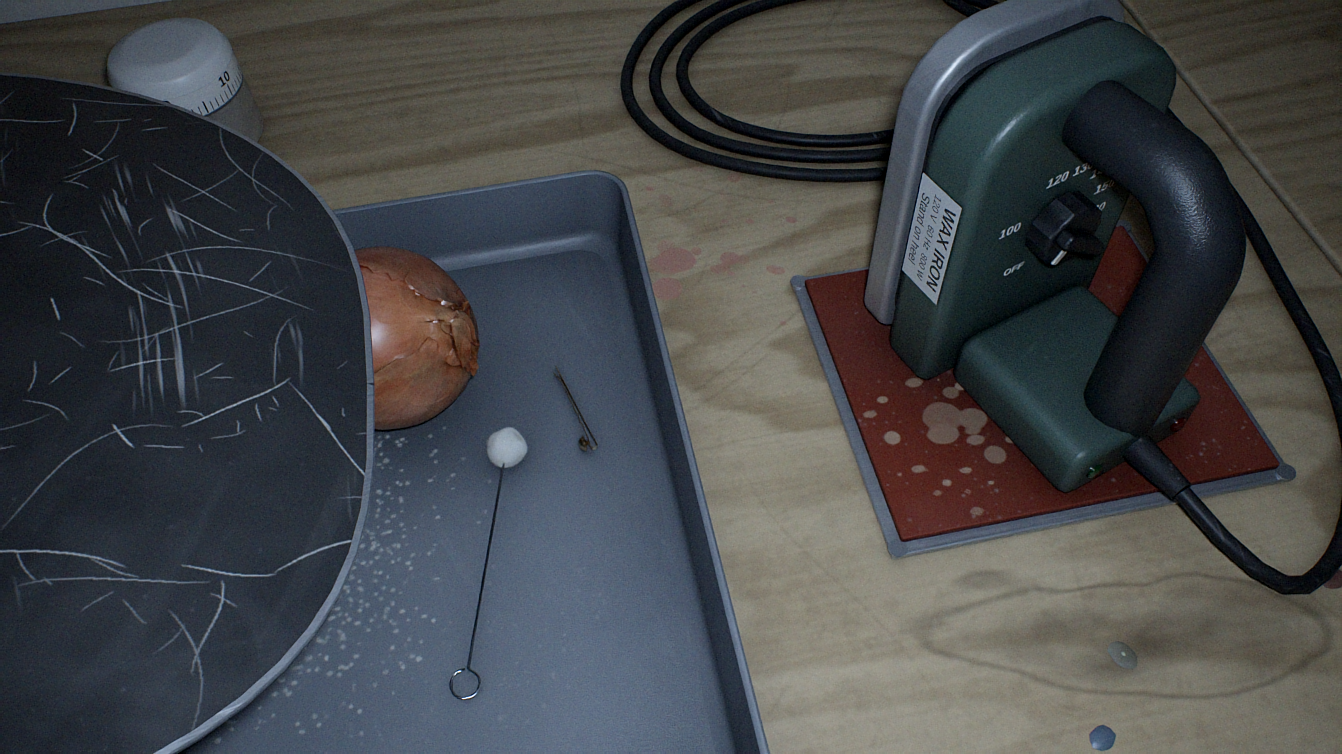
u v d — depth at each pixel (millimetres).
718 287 492
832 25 616
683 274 498
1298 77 574
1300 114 555
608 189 485
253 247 360
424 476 428
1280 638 379
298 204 381
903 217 400
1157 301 345
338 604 395
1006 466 419
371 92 591
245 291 347
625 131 563
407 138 565
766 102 574
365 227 480
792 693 373
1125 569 398
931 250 391
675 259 504
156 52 516
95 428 299
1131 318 360
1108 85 344
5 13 644
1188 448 422
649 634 384
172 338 326
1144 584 394
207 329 332
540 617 389
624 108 575
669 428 416
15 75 383
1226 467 416
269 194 379
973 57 351
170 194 363
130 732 251
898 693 371
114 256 340
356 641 385
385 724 366
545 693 371
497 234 497
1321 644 378
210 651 269
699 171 542
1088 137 343
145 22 639
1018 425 412
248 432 314
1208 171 321
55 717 248
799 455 434
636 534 409
